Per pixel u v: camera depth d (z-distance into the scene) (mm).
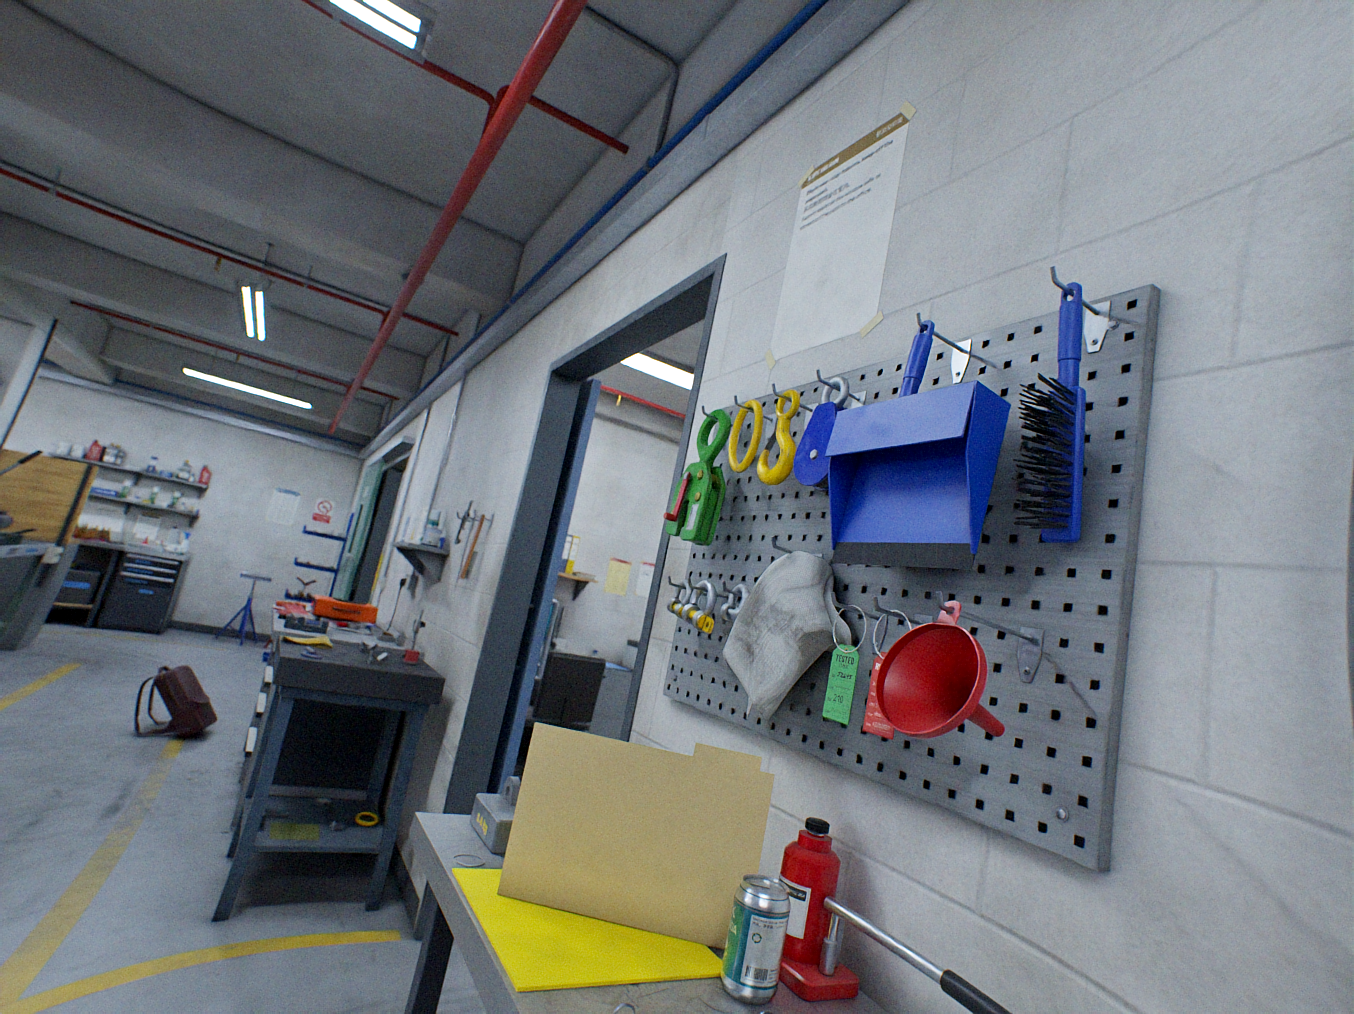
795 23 1616
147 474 8022
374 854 3112
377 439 7627
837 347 1266
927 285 1110
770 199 1618
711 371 1653
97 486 7936
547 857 948
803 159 1536
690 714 1372
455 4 2330
